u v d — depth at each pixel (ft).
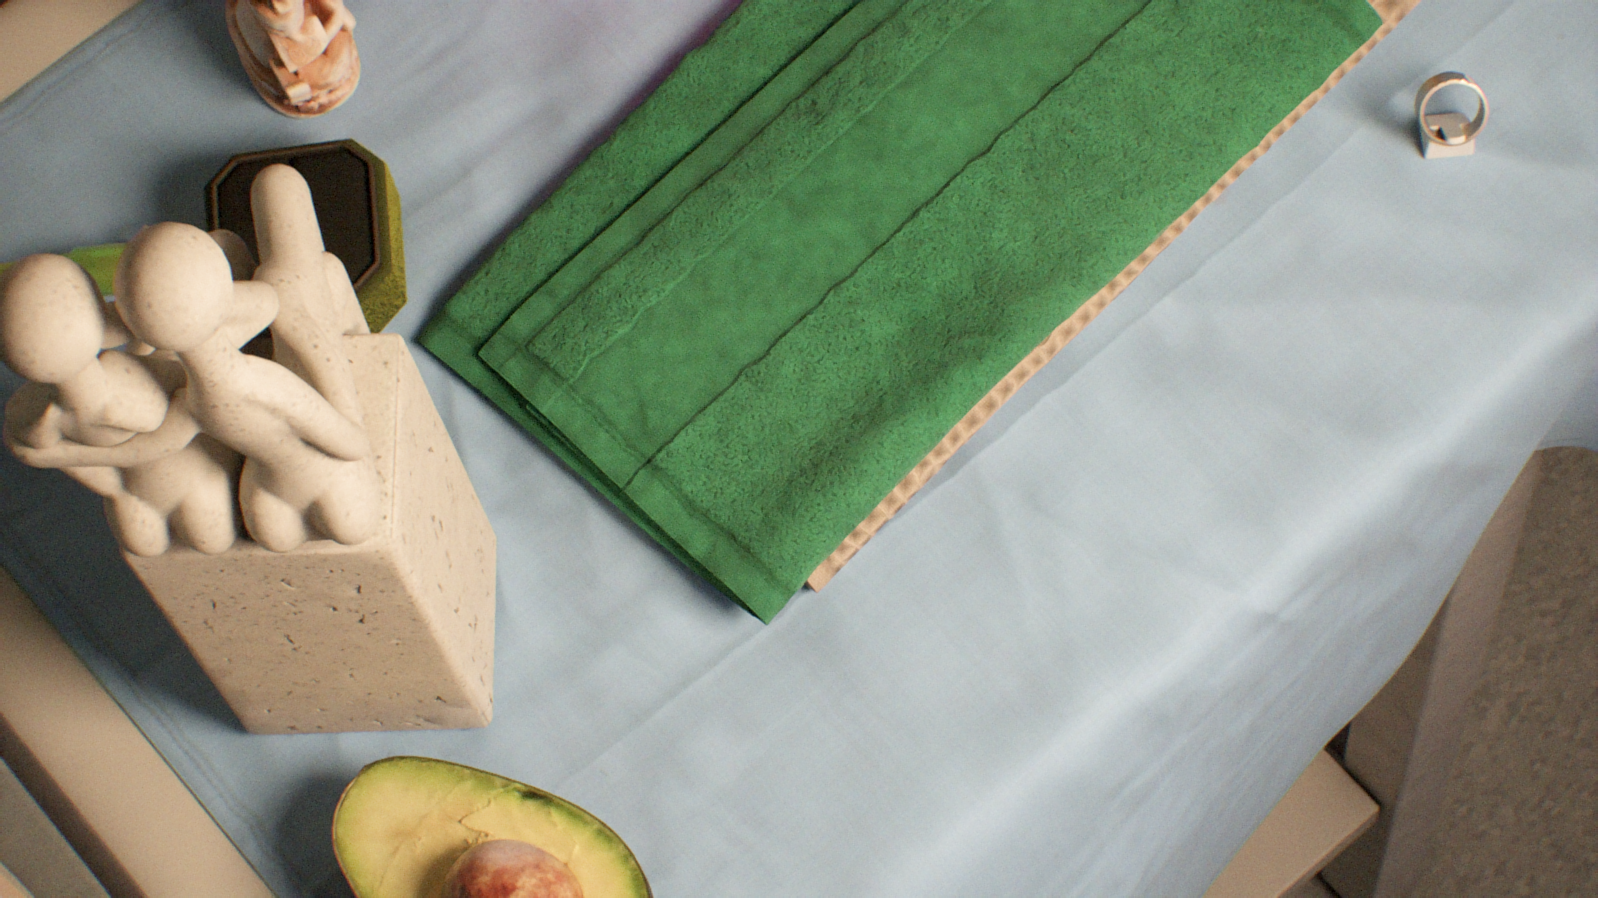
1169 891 3.758
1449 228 3.501
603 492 3.442
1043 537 3.416
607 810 3.350
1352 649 3.743
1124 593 3.385
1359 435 3.422
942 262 3.465
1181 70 3.521
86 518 3.505
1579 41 3.562
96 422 2.637
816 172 3.512
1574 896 6.237
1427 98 3.457
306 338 2.855
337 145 3.529
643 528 3.423
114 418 2.630
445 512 3.170
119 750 3.415
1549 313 3.456
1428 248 3.495
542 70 3.650
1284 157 3.545
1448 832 6.297
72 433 2.664
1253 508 3.404
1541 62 3.559
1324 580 3.453
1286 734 3.764
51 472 3.527
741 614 3.411
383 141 3.633
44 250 3.619
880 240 3.479
